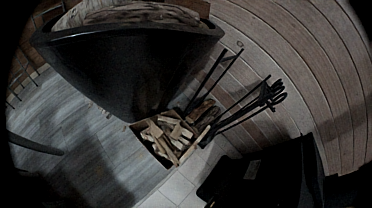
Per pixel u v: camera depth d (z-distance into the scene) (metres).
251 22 0.312
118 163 0.469
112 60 0.112
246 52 0.422
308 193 0.114
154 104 0.394
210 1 0.346
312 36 0.155
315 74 0.221
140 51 0.124
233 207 0.256
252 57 0.416
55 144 0.249
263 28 0.295
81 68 0.093
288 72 0.323
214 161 0.731
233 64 0.509
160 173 0.550
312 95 0.269
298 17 0.153
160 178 0.532
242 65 0.477
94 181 0.325
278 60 0.332
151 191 0.459
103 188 0.334
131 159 0.521
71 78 0.105
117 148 0.514
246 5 0.268
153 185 0.489
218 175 0.608
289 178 0.183
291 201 0.114
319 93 0.234
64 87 0.443
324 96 0.217
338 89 0.139
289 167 0.215
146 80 0.207
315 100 0.263
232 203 0.279
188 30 0.133
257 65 0.421
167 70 0.213
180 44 0.152
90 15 0.065
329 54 0.126
